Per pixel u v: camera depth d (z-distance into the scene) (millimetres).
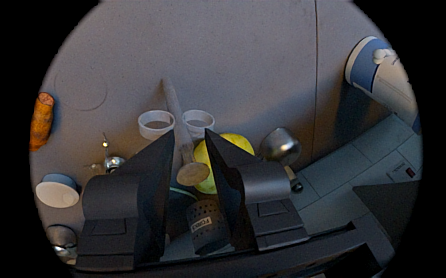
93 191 54
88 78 176
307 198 505
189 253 535
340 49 271
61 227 316
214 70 227
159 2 153
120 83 195
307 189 520
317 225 456
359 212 432
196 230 410
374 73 250
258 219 60
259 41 219
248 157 89
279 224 59
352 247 54
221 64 225
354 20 235
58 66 152
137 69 192
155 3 152
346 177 495
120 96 205
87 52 158
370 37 258
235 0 175
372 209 410
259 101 292
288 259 51
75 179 264
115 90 198
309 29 228
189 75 220
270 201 66
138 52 180
